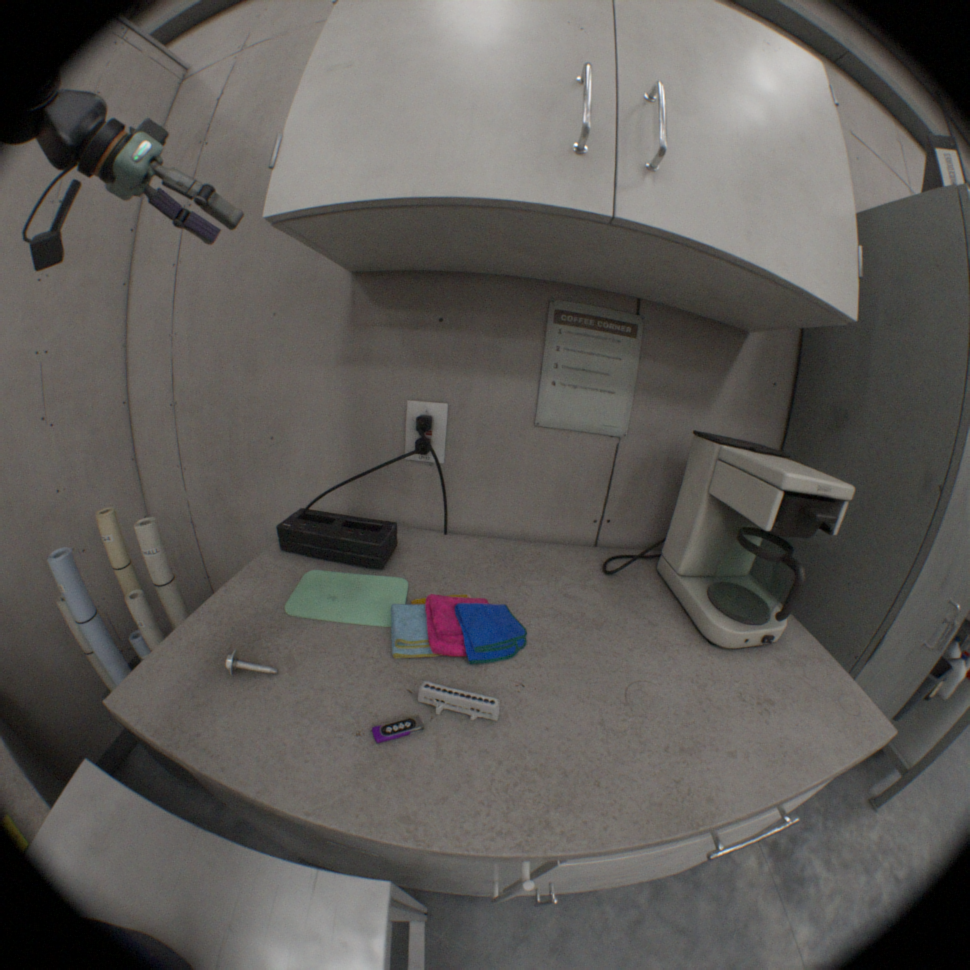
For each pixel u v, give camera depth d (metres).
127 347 0.611
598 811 0.207
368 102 0.239
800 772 0.191
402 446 0.698
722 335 0.591
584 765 0.257
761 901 0.282
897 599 0.286
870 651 0.313
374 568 0.565
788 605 0.349
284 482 0.734
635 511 0.729
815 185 0.230
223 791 0.239
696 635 0.450
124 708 0.178
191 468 0.733
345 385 0.658
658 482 0.705
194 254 0.539
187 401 0.670
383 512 0.749
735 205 0.268
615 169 0.277
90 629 0.342
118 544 0.509
